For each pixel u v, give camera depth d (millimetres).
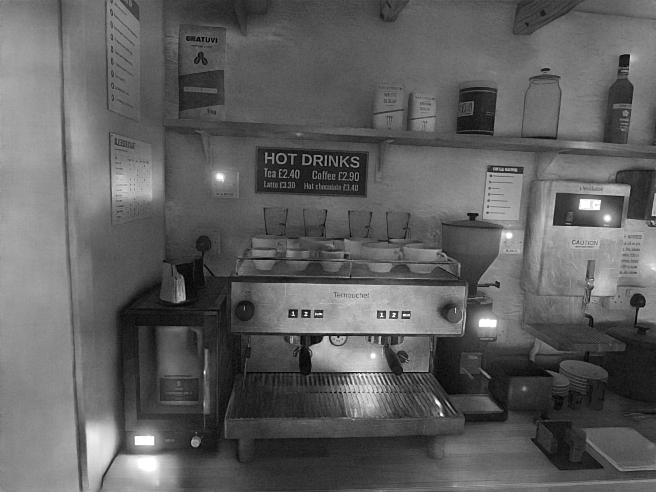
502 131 1500
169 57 1373
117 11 976
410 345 1264
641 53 1506
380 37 1420
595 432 1206
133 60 1089
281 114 1428
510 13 1445
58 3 732
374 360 1260
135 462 1019
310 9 1386
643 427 1260
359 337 1246
